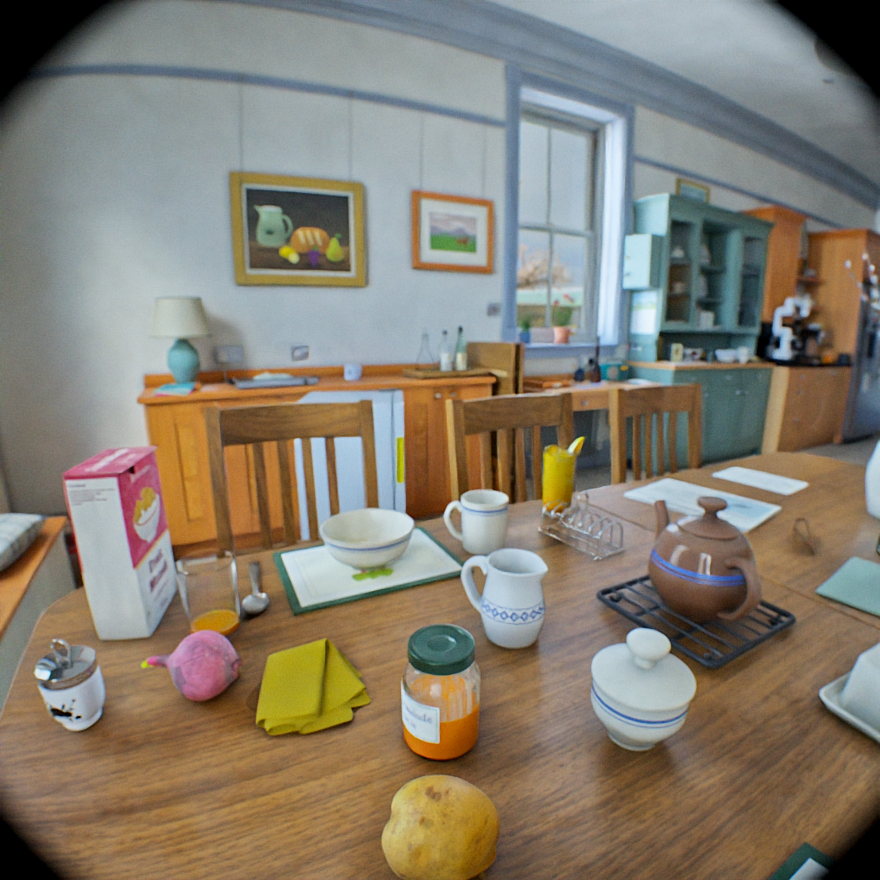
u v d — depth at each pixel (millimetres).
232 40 2350
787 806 367
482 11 2755
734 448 4376
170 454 2295
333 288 2929
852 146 4267
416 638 453
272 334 2831
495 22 2882
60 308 2311
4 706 467
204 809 380
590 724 483
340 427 1298
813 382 4573
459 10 2758
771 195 4625
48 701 428
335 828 371
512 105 3141
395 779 421
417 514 3074
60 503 2506
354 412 1291
